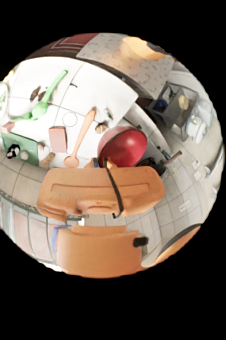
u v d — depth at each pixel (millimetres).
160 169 543
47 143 298
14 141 222
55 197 78
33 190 286
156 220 534
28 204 214
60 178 107
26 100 138
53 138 266
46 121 230
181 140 598
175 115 600
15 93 83
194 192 277
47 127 248
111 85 180
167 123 697
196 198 214
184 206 321
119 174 113
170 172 673
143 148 165
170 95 544
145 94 254
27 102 146
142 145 165
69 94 184
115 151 209
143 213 558
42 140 281
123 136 185
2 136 162
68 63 95
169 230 294
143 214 547
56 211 72
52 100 182
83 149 356
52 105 195
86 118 240
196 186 281
